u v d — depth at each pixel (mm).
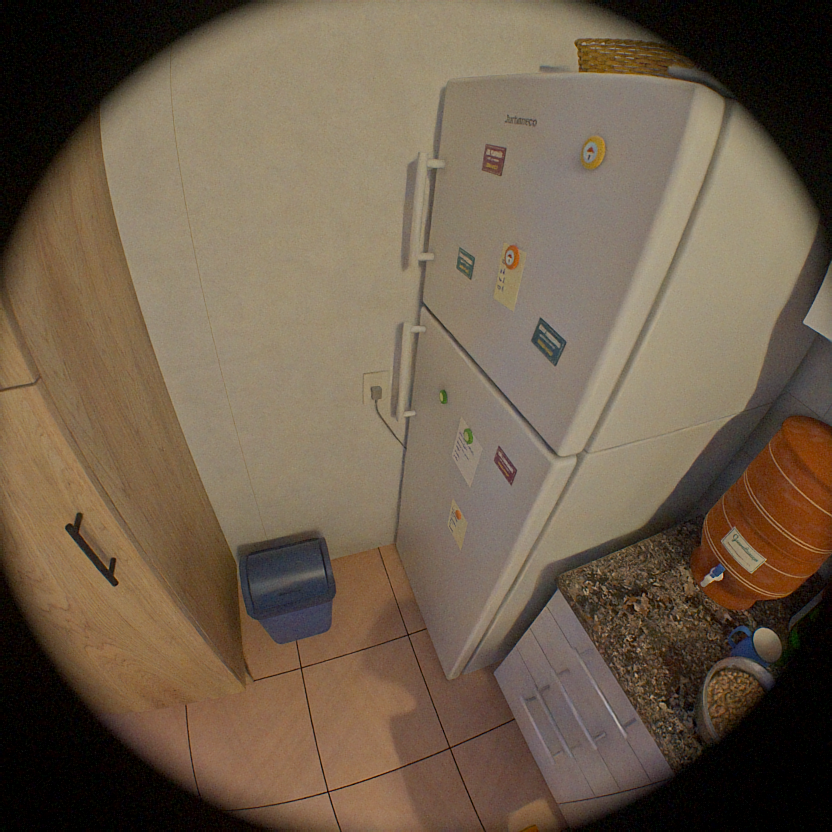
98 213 611
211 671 1000
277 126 715
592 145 435
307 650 1436
